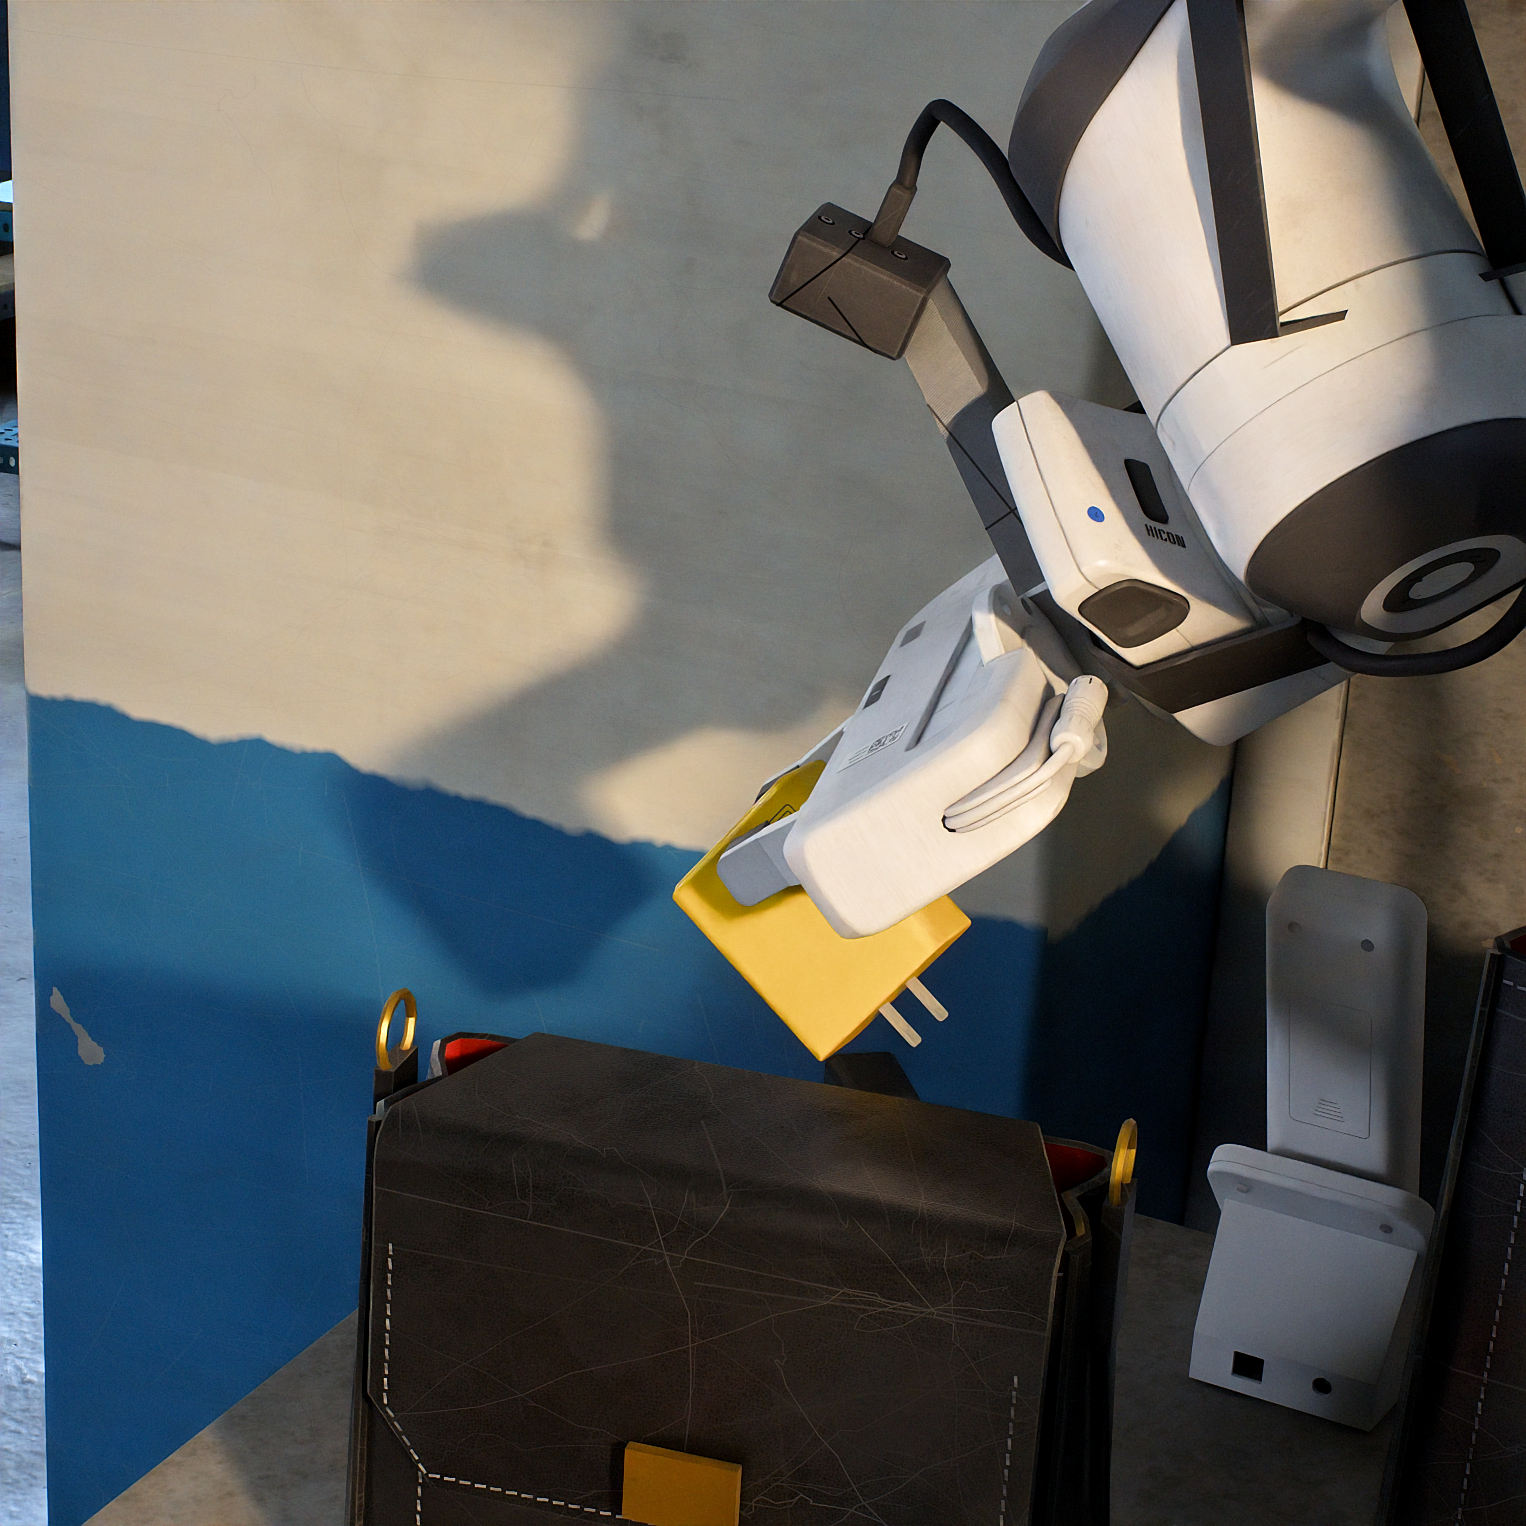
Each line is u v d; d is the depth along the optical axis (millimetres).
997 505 965
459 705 1373
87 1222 1561
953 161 1204
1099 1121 1380
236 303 1365
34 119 1384
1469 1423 909
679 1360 898
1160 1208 1494
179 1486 1040
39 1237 2782
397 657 1380
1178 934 1429
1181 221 838
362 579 1377
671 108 1249
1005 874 1279
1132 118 845
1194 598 913
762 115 1233
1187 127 837
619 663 1331
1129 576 899
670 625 1315
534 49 1268
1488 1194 895
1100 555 893
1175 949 1429
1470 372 819
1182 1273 1201
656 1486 903
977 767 908
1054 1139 920
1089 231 862
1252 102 808
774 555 1285
